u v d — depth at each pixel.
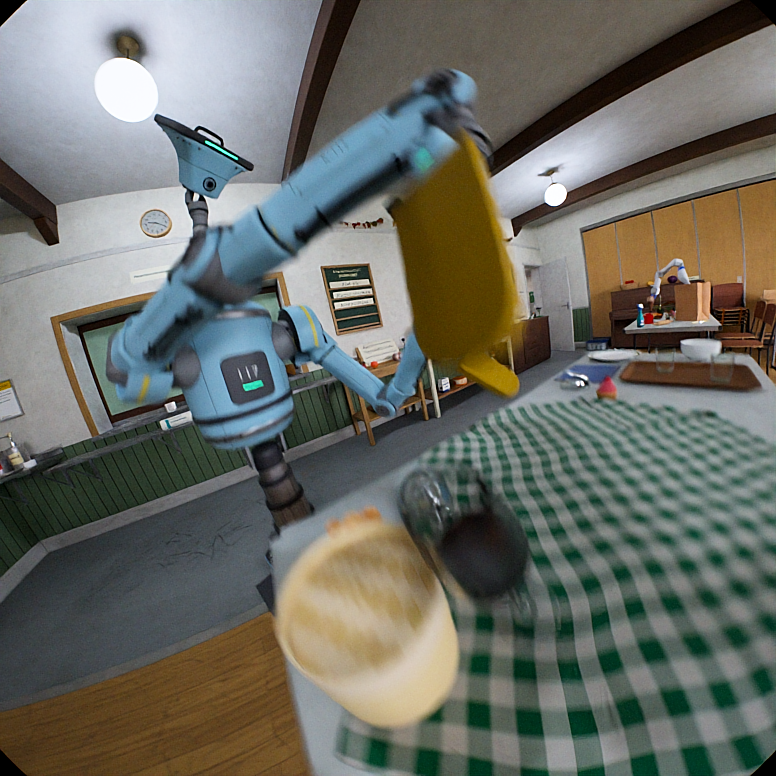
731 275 2.189
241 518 1.557
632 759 0.068
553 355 4.497
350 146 0.196
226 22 0.597
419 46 0.947
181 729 0.394
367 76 1.123
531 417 0.679
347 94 1.239
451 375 3.510
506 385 0.572
